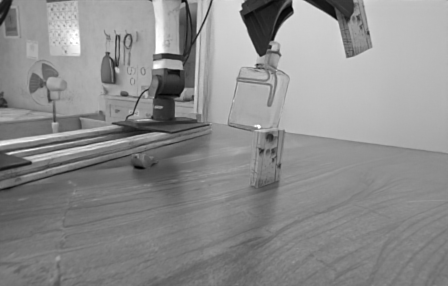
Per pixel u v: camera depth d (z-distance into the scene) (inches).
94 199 14.57
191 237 11.61
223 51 42.59
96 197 14.82
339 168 23.41
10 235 10.94
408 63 33.12
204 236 11.75
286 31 38.31
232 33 41.55
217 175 19.59
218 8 41.84
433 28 31.62
